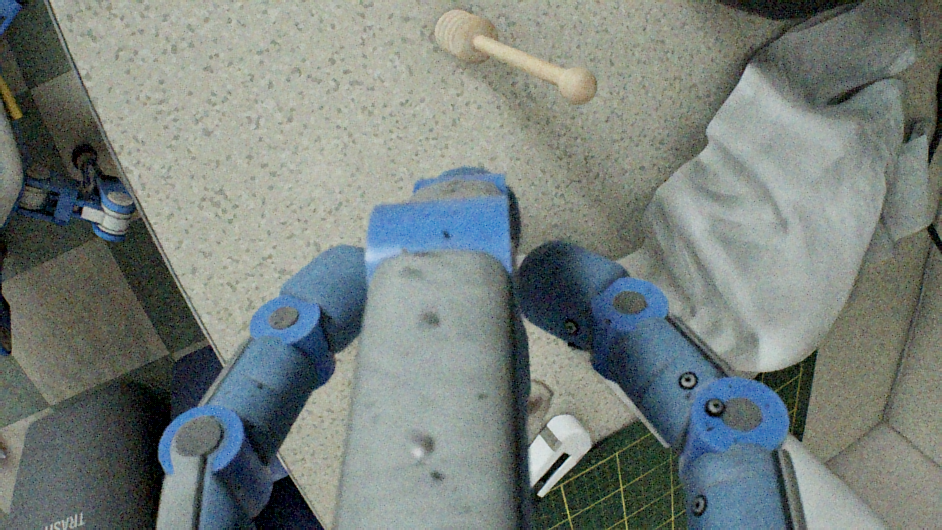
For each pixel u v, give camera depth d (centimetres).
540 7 30.6
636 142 36.7
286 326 13.9
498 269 7.7
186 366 129.9
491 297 7.3
